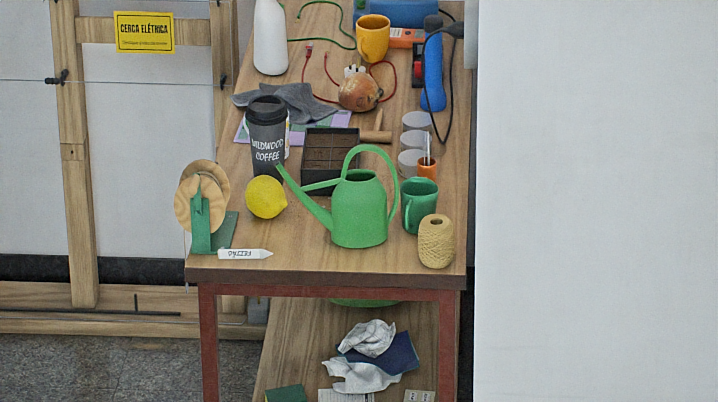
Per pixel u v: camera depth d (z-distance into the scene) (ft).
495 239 11.095
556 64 10.658
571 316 11.251
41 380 16.540
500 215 11.034
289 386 14.913
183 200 12.090
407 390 15.053
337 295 12.138
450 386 12.331
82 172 16.783
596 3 10.507
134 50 16.316
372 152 13.406
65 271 17.893
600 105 10.733
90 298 17.256
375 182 12.167
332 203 12.205
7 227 17.804
